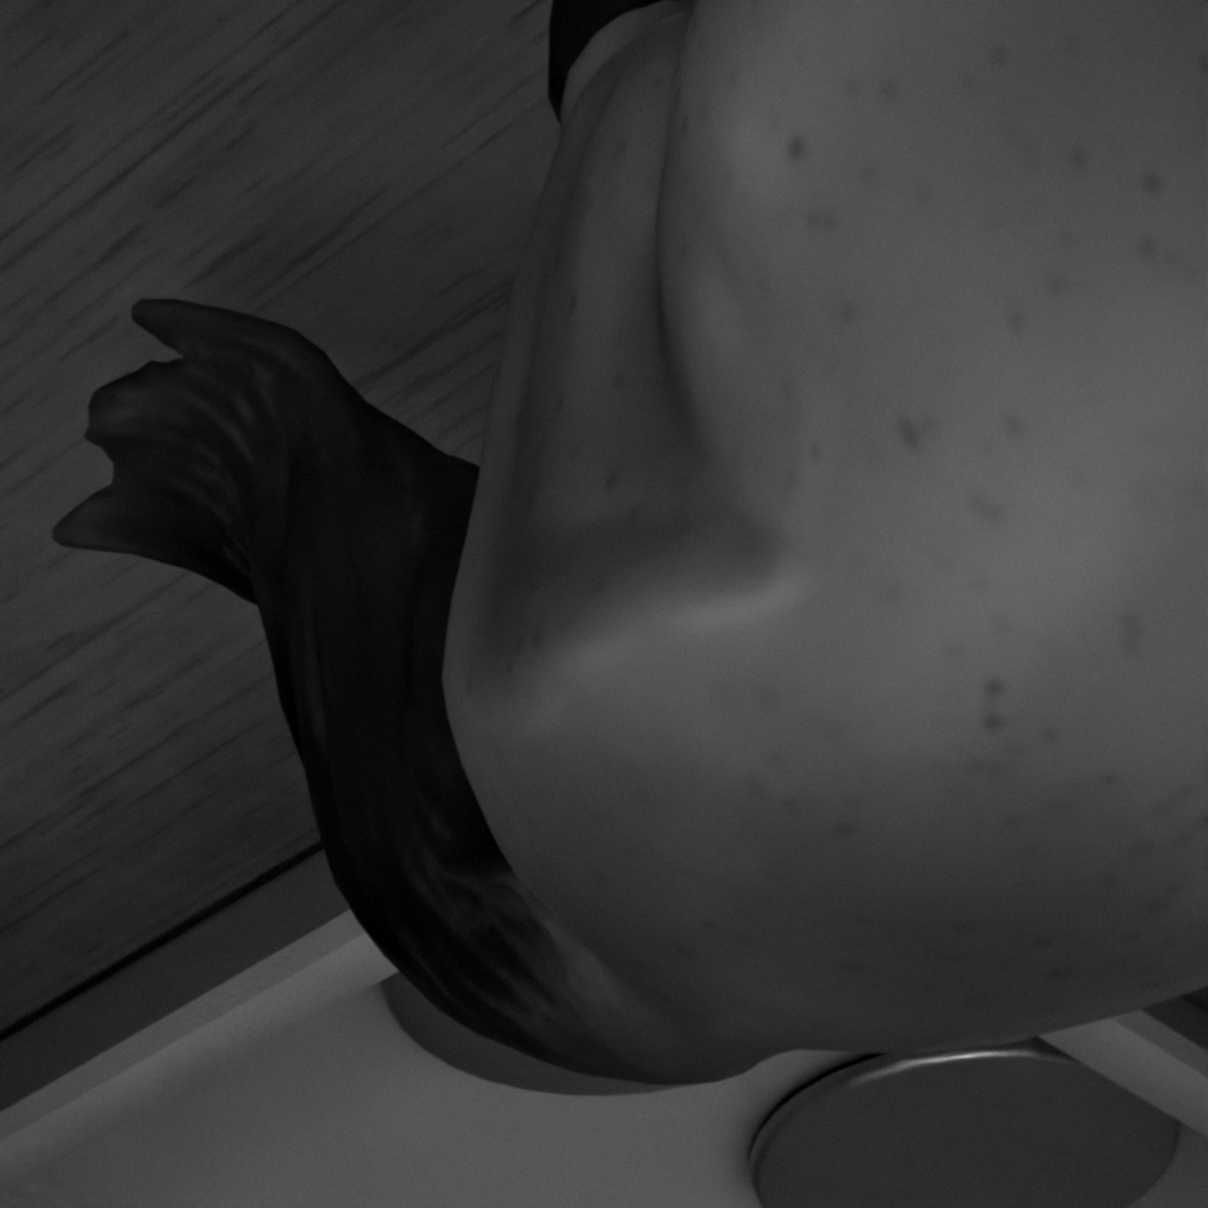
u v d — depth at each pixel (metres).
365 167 0.279
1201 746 0.139
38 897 0.368
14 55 0.267
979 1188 0.419
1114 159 0.125
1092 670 0.136
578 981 0.182
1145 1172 0.421
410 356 0.299
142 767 0.349
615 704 0.143
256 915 0.355
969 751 0.139
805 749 0.140
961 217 0.129
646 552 0.144
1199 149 0.123
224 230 0.284
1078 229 0.127
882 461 0.134
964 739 0.138
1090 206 0.127
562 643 0.146
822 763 0.140
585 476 0.152
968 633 0.136
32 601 0.325
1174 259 0.125
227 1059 0.341
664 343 0.151
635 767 0.145
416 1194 0.424
